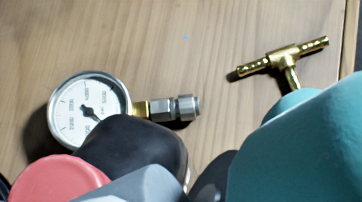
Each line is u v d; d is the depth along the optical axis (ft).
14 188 0.652
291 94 0.368
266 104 1.426
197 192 0.214
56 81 1.508
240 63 1.472
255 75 1.456
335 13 1.494
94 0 1.582
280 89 1.436
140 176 0.177
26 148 1.451
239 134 1.406
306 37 1.478
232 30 1.507
